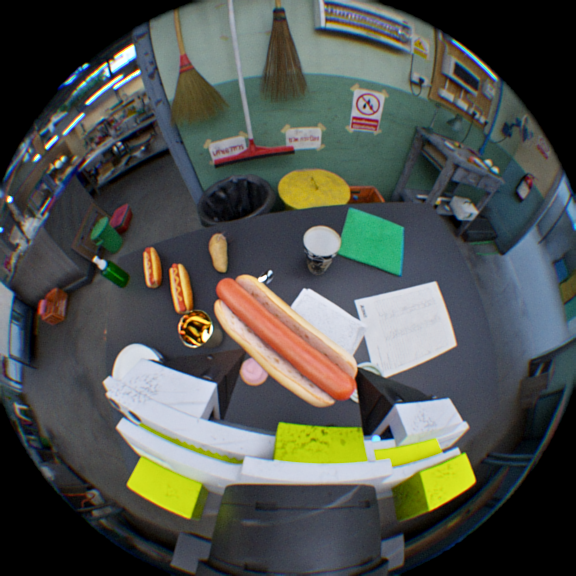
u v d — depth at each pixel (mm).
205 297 519
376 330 463
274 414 401
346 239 556
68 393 940
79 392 971
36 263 817
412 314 472
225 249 526
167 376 73
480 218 1424
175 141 757
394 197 1373
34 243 646
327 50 370
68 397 920
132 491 619
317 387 128
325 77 544
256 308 143
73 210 1045
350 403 400
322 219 603
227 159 885
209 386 75
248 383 402
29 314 1096
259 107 699
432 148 796
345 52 368
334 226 591
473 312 455
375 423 87
